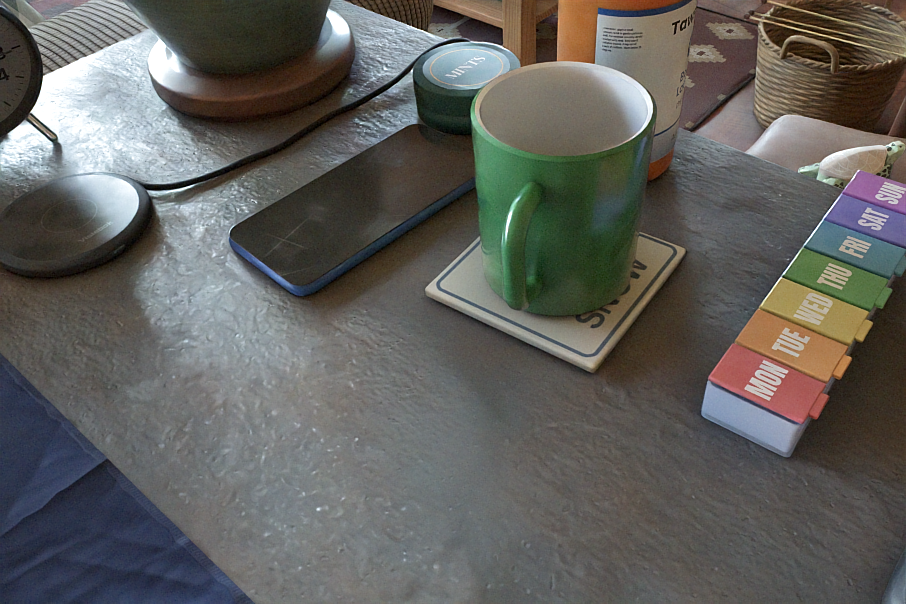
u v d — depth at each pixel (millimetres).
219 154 549
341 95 593
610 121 409
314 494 360
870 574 321
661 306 428
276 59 569
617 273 404
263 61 564
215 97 561
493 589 325
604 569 328
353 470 368
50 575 339
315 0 547
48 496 365
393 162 516
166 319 441
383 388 400
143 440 386
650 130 359
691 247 459
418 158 517
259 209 504
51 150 563
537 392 393
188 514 356
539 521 345
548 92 411
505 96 402
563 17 448
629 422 378
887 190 444
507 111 408
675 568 327
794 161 1017
